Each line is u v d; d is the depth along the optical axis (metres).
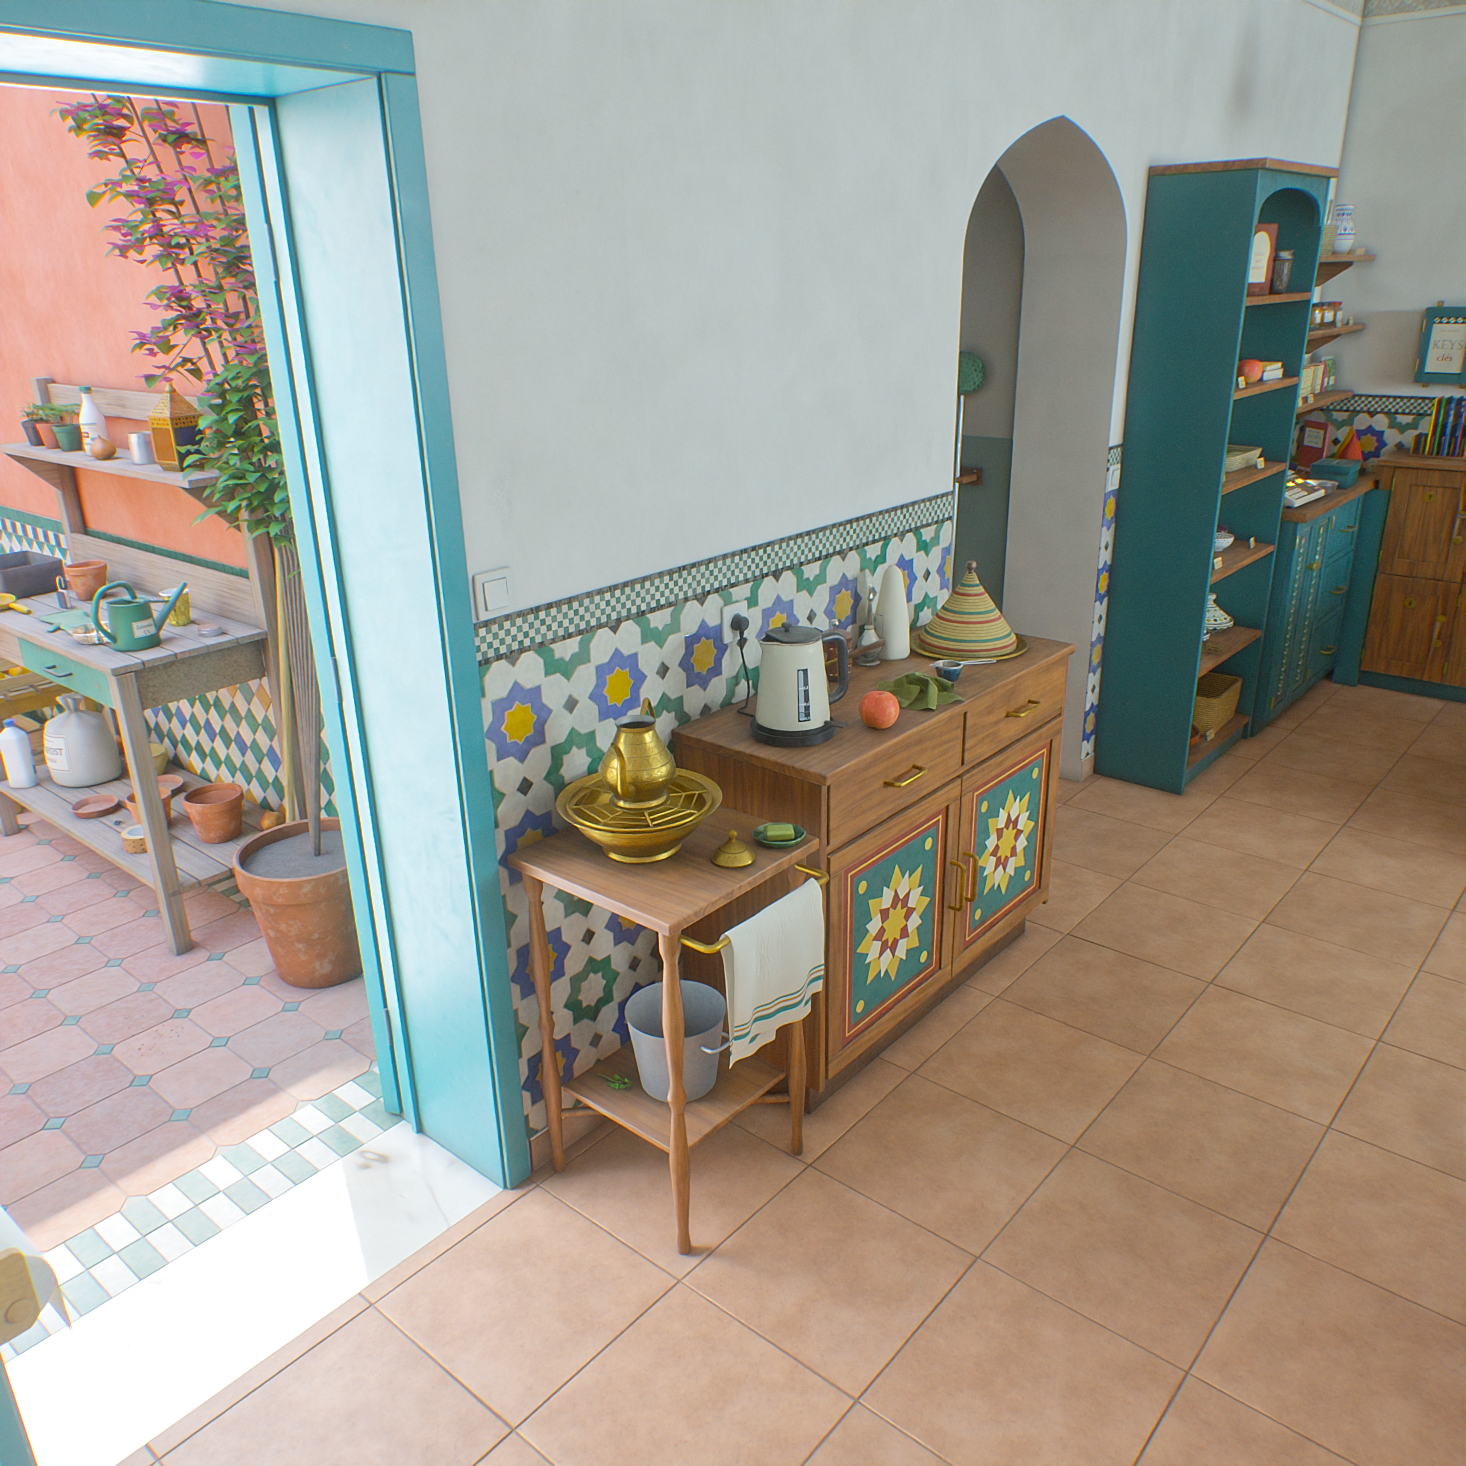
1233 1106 2.685
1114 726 4.341
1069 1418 1.968
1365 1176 2.471
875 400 2.880
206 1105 2.771
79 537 4.051
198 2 1.528
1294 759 4.536
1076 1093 2.739
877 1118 2.675
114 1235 2.396
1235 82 4.074
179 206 3.137
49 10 1.407
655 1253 2.320
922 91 2.751
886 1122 2.661
